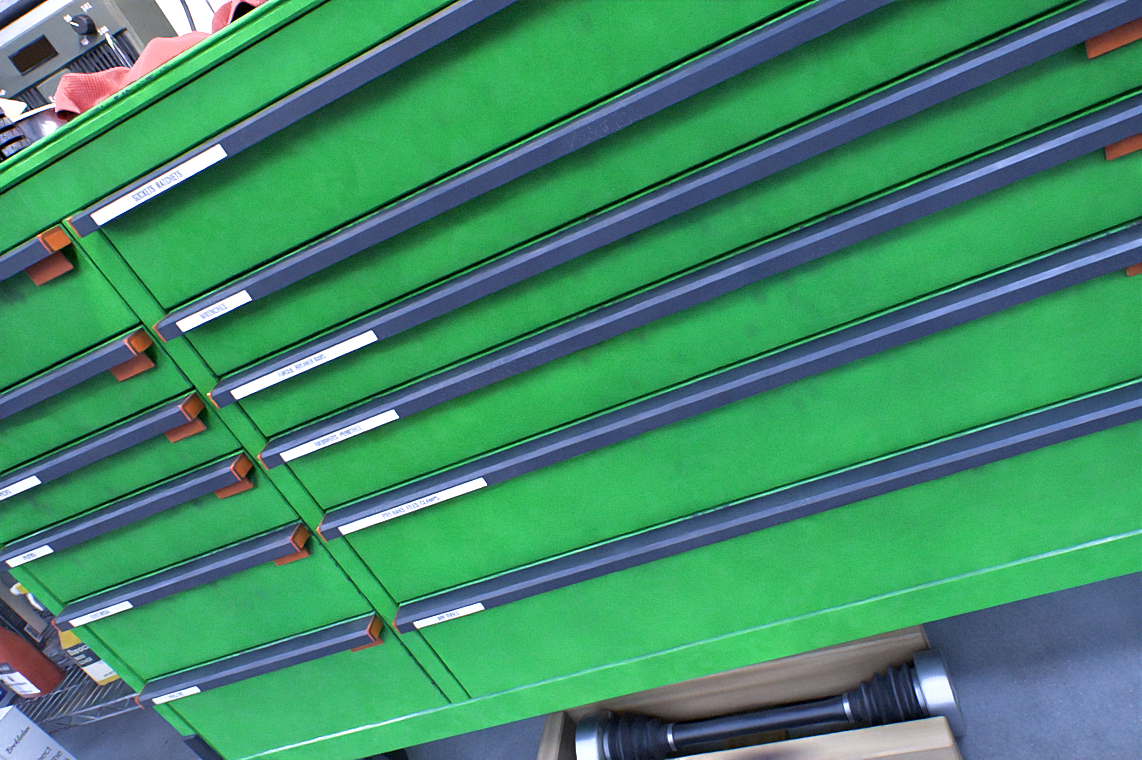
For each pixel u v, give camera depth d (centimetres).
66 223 76.9
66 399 87.8
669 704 115.3
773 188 68.7
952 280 71.3
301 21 65.5
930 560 87.5
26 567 102.2
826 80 64.0
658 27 63.2
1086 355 73.7
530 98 66.9
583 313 76.7
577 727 112.3
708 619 95.3
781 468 83.3
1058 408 76.3
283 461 85.5
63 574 102.2
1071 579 87.0
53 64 110.8
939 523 84.9
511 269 71.7
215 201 74.3
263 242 75.9
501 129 68.4
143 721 187.6
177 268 78.2
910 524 85.3
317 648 100.3
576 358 79.0
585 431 80.8
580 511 88.8
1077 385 75.3
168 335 78.8
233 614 102.9
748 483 84.7
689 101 65.8
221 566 94.5
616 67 65.0
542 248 70.9
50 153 72.8
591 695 104.2
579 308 76.2
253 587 100.0
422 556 94.6
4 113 78.7
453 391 78.9
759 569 90.6
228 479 87.5
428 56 66.0
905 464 79.5
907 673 97.6
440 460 87.1
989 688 102.6
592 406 81.7
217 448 89.2
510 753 129.6
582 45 64.4
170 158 72.7
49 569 101.9
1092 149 61.9
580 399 81.4
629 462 84.8
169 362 84.0
